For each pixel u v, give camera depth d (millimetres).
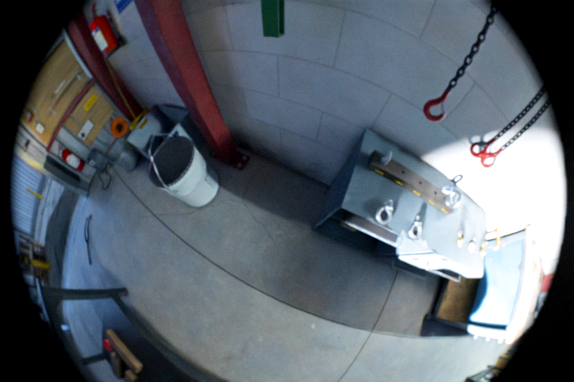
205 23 356
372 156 467
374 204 446
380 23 217
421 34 179
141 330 554
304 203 1091
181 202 1082
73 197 1057
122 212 1034
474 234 396
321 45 354
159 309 785
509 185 242
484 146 216
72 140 680
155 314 763
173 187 740
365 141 526
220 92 731
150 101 1143
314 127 701
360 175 478
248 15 314
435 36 157
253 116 819
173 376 429
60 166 551
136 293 801
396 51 263
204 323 790
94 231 937
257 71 536
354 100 481
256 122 858
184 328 757
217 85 687
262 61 483
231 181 1142
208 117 745
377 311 826
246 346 748
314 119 656
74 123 625
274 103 670
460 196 348
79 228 917
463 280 709
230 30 380
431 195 419
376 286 891
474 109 224
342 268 943
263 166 1185
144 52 526
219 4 276
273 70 507
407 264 678
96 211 1017
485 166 245
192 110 683
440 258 402
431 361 549
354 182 470
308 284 911
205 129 820
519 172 170
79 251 815
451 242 394
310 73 463
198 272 916
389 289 877
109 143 1286
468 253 371
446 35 133
